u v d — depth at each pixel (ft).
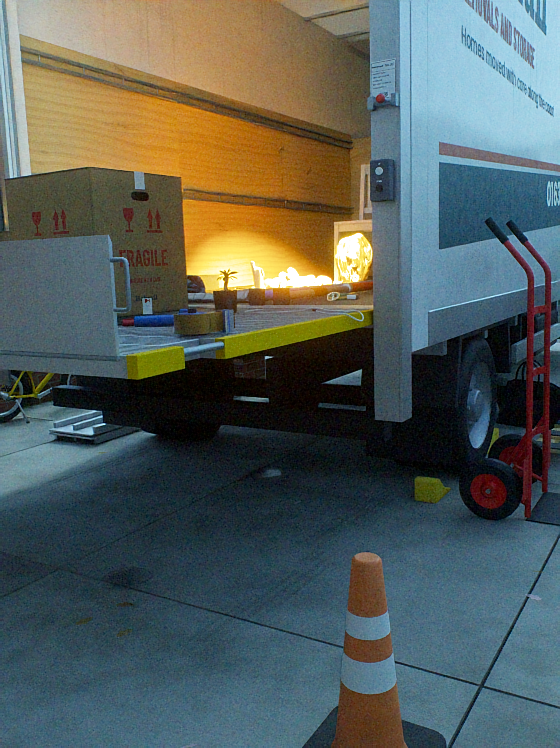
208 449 13.342
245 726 5.369
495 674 5.922
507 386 14.486
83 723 5.469
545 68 13.331
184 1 14.849
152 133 14.200
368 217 21.913
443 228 8.740
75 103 12.462
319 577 7.833
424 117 7.986
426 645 6.397
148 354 4.813
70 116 12.382
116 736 5.305
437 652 6.278
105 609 7.270
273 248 18.355
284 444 13.515
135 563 8.364
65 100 12.269
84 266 4.761
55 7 11.998
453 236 9.095
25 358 5.300
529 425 9.085
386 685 4.700
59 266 4.884
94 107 12.846
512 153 11.517
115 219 8.016
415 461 10.272
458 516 9.509
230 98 16.401
